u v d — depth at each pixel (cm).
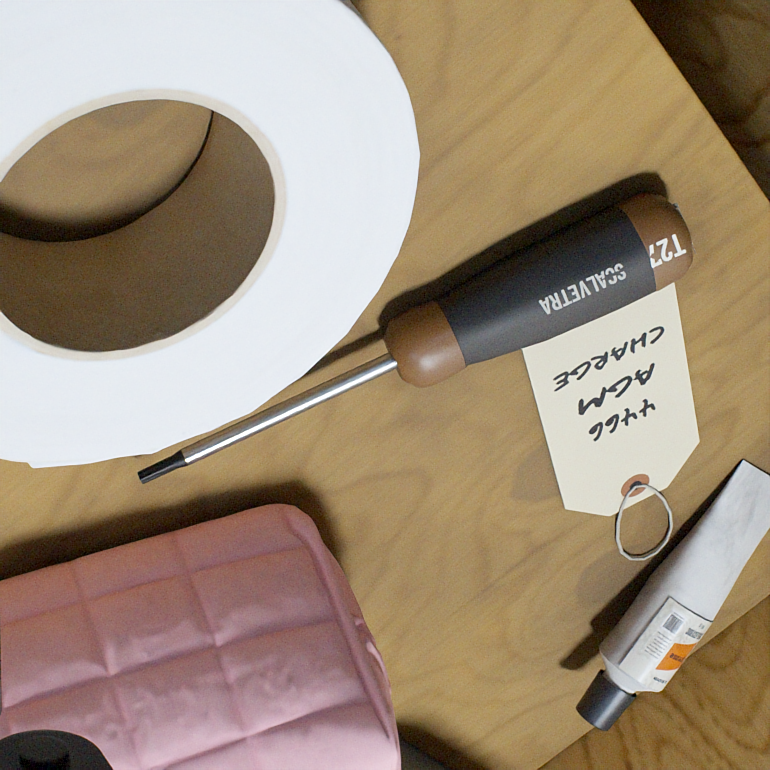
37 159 44.8
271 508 56.8
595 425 61.8
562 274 52.6
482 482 61.7
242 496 57.1
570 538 66.3
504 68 49.1
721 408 64.5
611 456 63.5
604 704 69.6
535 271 52.7
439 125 49.6
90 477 53.7
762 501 68.8
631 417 62.4
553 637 70.7
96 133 45.0
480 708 72.3
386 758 50.3
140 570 54.0
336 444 57.2
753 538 69.2
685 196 55.7
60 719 49.7
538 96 50.3
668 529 68.6
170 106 45.4
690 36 94.4
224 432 53.1
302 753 50.1
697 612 68.3
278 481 57.3
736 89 90.8
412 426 58.1
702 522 67.9
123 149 45.7
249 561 54.7
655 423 63.2
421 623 66.2
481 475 61.4
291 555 55.1
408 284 53.5
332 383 53.3
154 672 51.1
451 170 51.0
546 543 65.9
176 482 55.4
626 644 68.9
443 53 47.8
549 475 63.0
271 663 51.7
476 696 71.5
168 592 53.3
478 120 50.0
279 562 54.7
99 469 53.6
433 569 64.1
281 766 49.9
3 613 52.6
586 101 51.2
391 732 50.6
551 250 52.9
